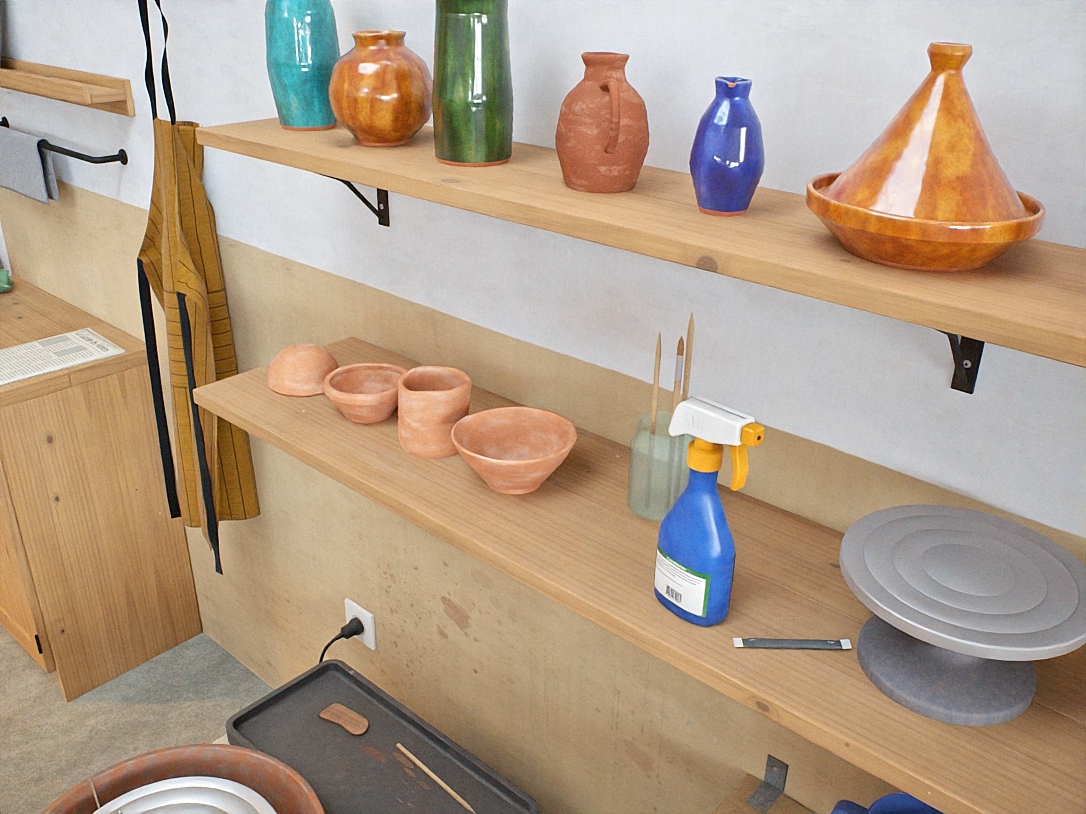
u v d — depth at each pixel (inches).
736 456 33.77
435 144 43.62
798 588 39.43
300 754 63.15
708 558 35.63
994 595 32.00
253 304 71.20
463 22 40.48
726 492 46.33
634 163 38.47
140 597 91.29
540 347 52.52
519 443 48.20
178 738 85.00
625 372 49.00
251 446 78.44
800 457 43.61
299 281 66.16
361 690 68.64
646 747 57.23
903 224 28.57
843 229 30.27
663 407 48.06
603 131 37.34
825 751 48.07
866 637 35.77
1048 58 31.96
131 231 80.79
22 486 79.31
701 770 54.65
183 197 68.11
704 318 44.71
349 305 63.12
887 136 30.41
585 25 43.94
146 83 66.40
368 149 46.34
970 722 32.39
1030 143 33.17
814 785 49.28
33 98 85.67
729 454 46.24
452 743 63.12
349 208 59.88
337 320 64.58
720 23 39.49
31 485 79.87
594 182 38.49
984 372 36.79
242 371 75.50
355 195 59.08
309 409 53.74
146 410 85.93
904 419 39.63
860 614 37.93
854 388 40.71
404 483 46.56
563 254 49.27
